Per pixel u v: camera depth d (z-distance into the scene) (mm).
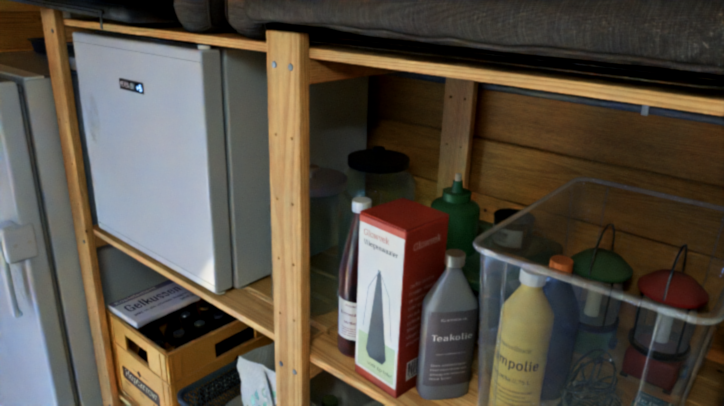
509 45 543
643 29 452
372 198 1471
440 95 1261
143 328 1628
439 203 1014
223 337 1473
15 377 1752
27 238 1372
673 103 514
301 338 937
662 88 539
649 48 458
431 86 1270
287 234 891
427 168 1334
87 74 1220
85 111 1272
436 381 852
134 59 1080
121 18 962
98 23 1151
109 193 1295
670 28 437
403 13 591
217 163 1025
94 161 1304
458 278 811
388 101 1359
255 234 1140
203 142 1000
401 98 1332
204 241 1080
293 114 813
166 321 1683
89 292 1492
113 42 1115
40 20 2021
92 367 1600
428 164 1329
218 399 1516
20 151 1316
